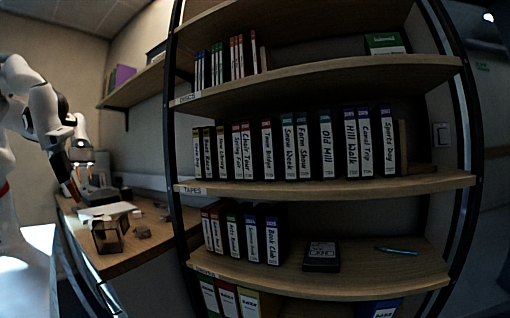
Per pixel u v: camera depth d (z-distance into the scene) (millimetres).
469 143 1215
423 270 248
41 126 226
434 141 414
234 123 488
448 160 391
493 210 802
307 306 547
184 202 883
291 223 647
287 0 383
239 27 503
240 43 464
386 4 324
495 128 875
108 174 1167
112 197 818
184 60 641
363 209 535
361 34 513
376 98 486
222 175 515
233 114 661
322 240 515
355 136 354
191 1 476
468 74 160
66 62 993
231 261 481
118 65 891
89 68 1268
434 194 416
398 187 250
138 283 341
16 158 557
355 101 544
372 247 440
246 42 486
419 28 399
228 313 427
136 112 1084
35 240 271
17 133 569
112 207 705
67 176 293
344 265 392
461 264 152
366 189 276
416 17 394
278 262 437
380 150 353
